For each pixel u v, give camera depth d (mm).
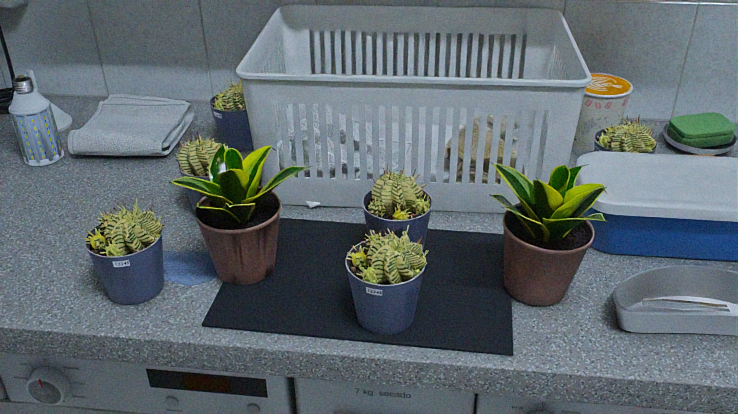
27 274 860
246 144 1119
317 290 821
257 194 813
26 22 1260
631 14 1120
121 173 1071
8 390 914
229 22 1212
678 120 1118
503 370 720
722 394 700
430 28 1117
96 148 1089
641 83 1178
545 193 730
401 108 884
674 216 822
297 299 808
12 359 880
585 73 863
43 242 918
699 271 797
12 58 1302
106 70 1291
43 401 884
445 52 1134
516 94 859
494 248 888
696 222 832
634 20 1125
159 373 859
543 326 771
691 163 909
